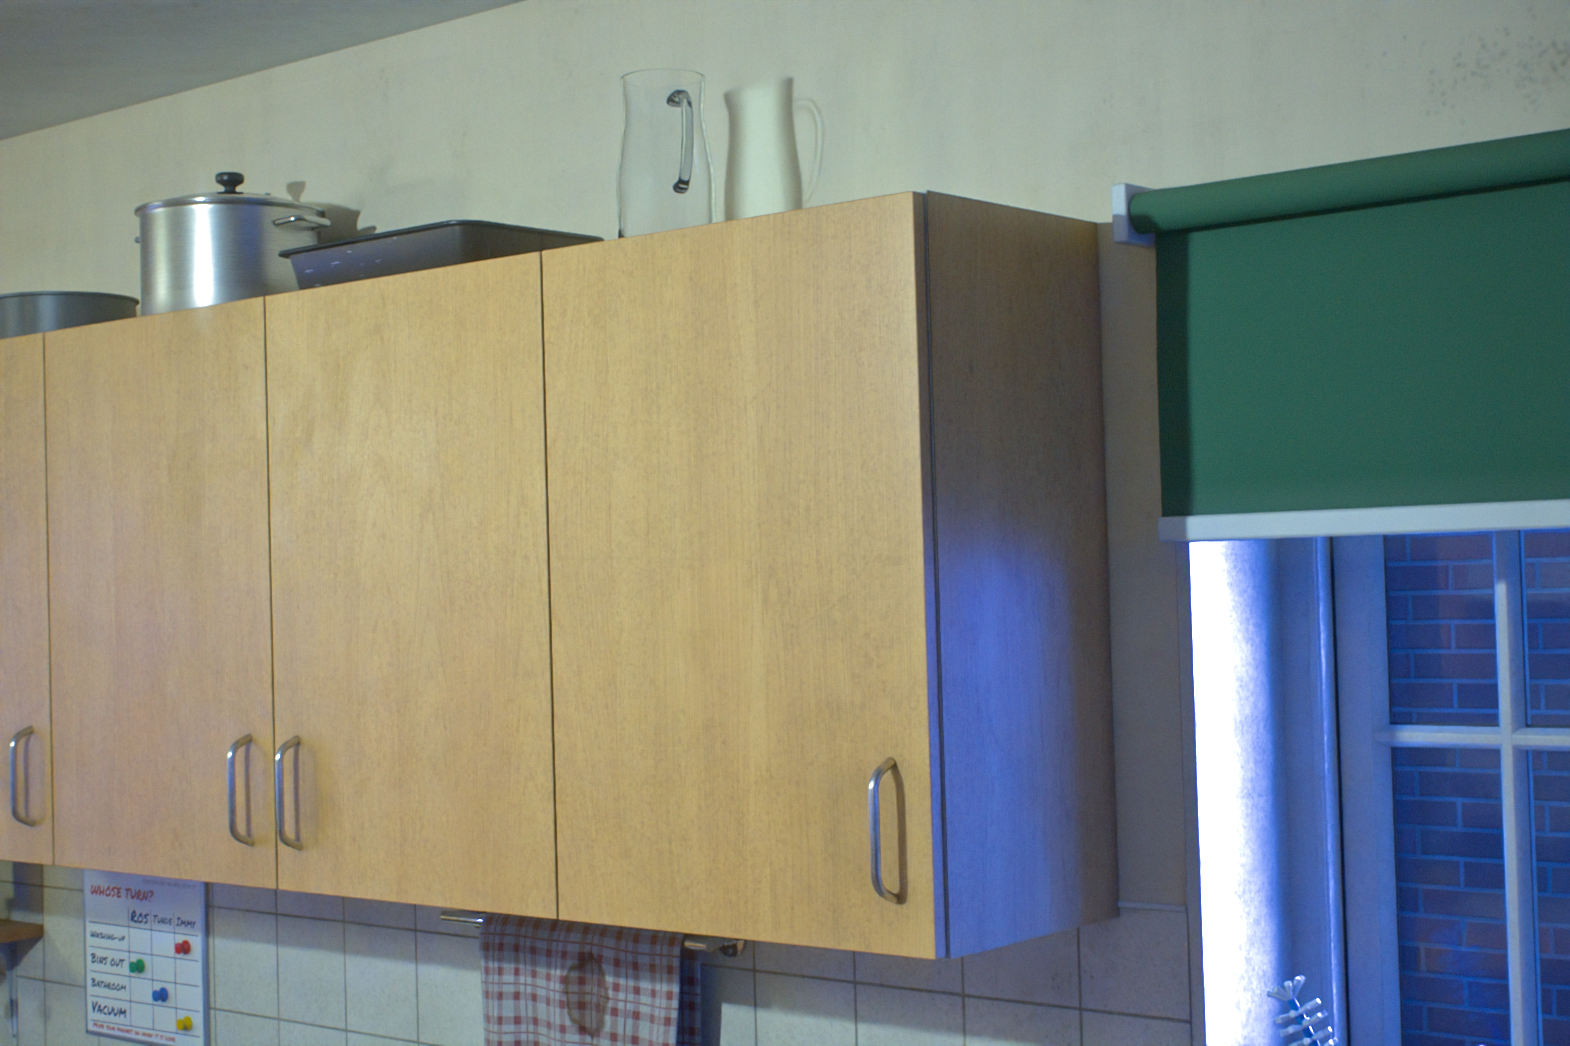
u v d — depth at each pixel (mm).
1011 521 2211
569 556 2401
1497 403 2060
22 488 3075
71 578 2999
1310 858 2406
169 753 2858
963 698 2137
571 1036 2741
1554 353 2026
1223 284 2244
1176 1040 2291
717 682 2266
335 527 2649
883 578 2132
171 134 3398
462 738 2507
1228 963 2313
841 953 2568
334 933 3144
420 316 2554
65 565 3008
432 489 2540
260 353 2741
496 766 2472
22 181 3658
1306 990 2408
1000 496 2198
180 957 3363
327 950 3154
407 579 2567
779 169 2633
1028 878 2209
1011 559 2208
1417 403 2109
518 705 2450
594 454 2377
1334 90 2185
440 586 2531
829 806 2173
